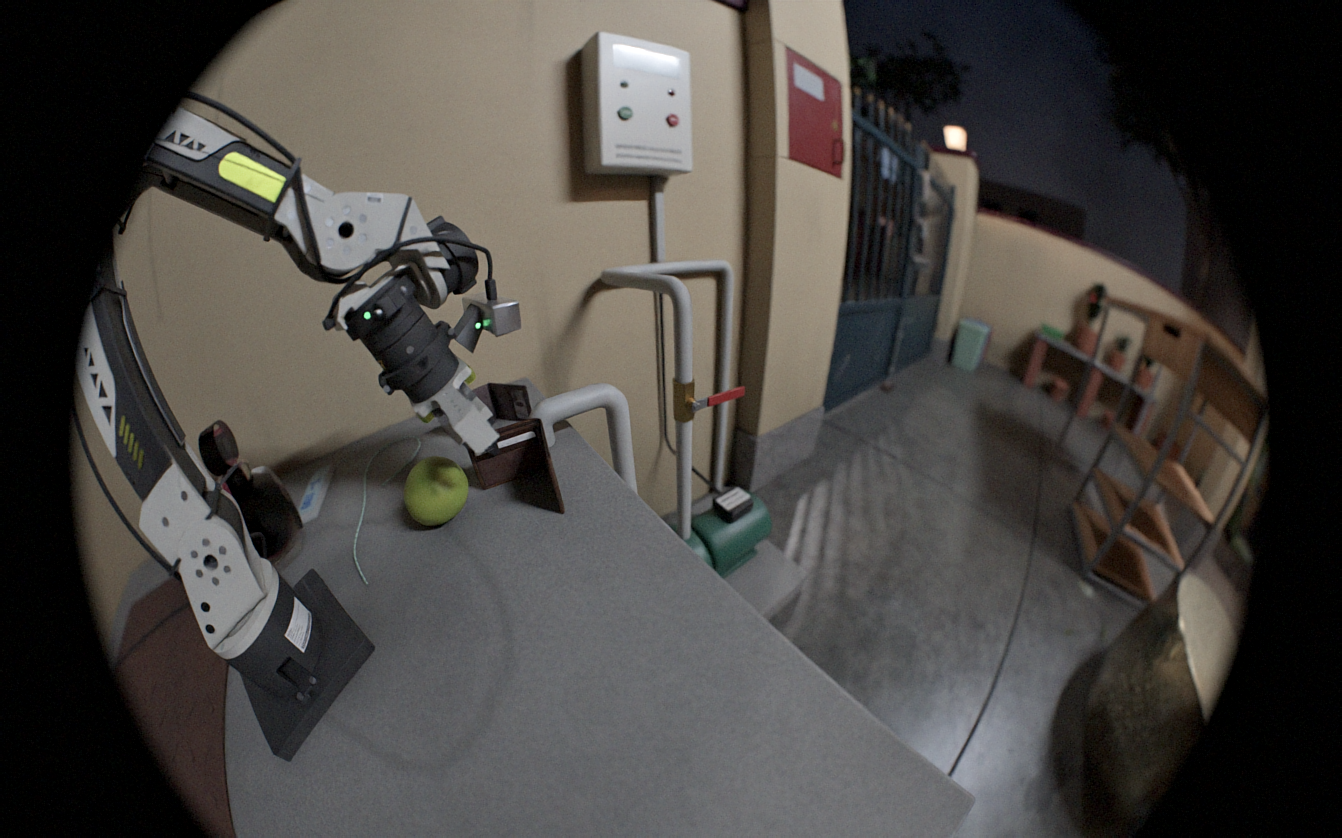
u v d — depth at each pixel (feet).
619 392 1.492
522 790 0.429
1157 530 1.367
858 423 5.065
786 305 2.813
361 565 0.838
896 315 5.337
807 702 0.578
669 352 2.688
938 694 1.781
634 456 2.971
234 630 0.308
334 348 1.269
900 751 0.445
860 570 2.879
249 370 0.939
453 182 1.272
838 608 2.586
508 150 1.340
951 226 5.633
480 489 1.167
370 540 0.930
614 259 2.060
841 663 2.180
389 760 0.405
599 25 1.079
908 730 1.627
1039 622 1.948
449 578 0.842
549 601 0.806
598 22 1.062
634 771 0.483
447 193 1.286
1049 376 6.665
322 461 1.339
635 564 0.908
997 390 6.465
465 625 0.727
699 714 0.580
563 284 1.950
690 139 1.654
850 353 4.713
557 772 0.470
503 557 0.918
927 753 1.438
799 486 3.907
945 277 6.443
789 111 1.826
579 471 1.247
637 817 0.407
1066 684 1.336
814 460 4.309
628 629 0.749
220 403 0.843
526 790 0.430
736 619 0.762
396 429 1.577
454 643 0.682
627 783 0.463
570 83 1.269
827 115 2.014
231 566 0.323
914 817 0.318
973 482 3.751
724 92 1.756
